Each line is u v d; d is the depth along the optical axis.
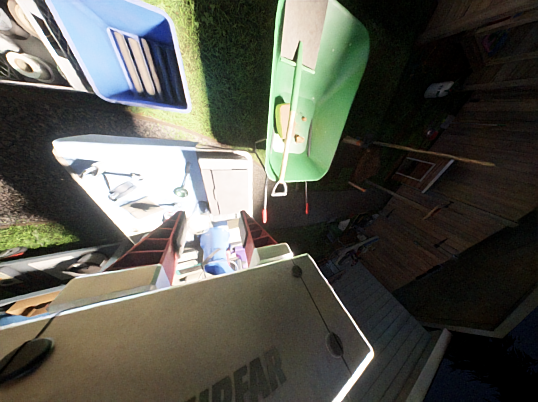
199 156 0.472
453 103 2.161
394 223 3.586
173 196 0.515
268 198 1.682
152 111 0.796
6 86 0.547
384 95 1.456
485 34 1.245
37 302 0.669
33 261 0.834
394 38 1.132
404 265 3.468
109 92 0.575
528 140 1.793
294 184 1.721
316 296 0.055
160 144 0.419
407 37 1.173
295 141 1.002
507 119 1.916
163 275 0.056
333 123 0.882
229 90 0.896
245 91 0.935
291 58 0.532
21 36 0.487
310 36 0.508
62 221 0.921
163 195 0.496
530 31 1.411
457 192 2.478
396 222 3.463
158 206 0.505
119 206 0.453
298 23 0.474
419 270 3.177
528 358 9.429
